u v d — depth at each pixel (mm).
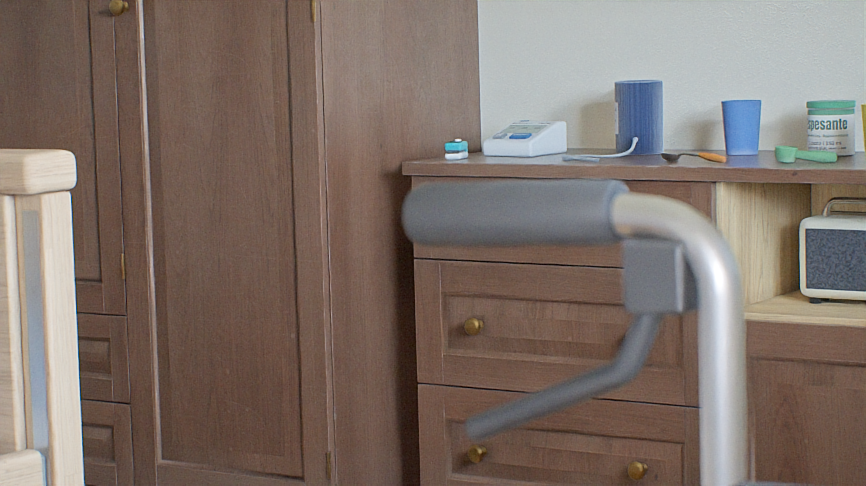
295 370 4025
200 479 4179
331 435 3996
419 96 4200
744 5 4050
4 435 2593
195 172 4106
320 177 3938
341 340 4009
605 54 4230
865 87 3930
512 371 3929
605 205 1050
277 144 3988
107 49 4199
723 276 1024
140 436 4257
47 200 2539
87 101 4251
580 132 4281
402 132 4155
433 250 4000
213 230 4095
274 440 4064
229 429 4125
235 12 4010
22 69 4337
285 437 4049
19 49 4335
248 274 4058
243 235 4055
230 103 4039
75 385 2590
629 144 3993
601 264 3799
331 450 3997
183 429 4192
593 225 1053
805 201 3968
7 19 4346
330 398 3989
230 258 4079
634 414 3793
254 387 4078
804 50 3990
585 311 3834
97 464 4332
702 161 3778
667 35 4148
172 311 4176
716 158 3716
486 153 4081
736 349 1029
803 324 3590
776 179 3577
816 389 3590
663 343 3746
